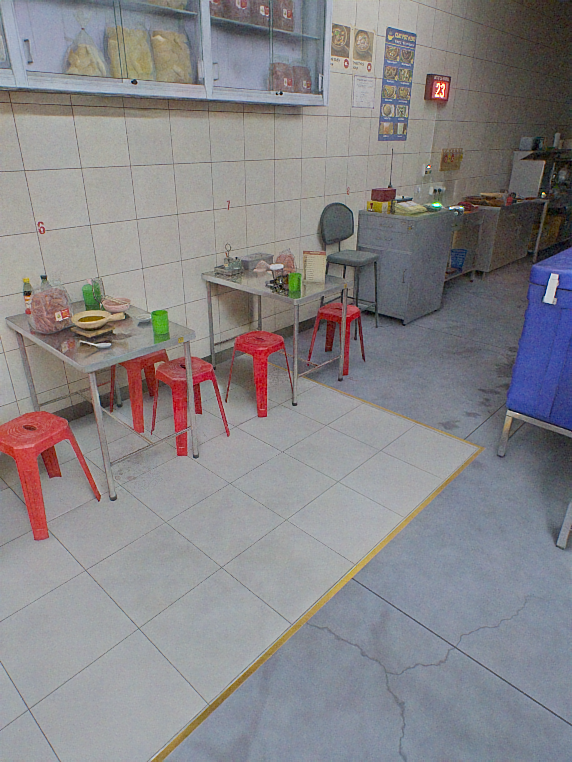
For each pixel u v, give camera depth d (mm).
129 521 2374
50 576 2078
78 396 3177
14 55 2179
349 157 4391
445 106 5267
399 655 1772
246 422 3190
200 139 3258
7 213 2570
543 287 2394
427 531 2324
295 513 2432
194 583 2050
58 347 2332
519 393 2655
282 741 1519
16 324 2604
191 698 1633
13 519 2382
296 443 2980
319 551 2210
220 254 3668
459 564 2147
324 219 4233
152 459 2824
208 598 1984
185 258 3454
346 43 3947
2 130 2445
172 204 3252
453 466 2780
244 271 3621
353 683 1681
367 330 4686
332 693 1650
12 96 2432
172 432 3079
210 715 1586
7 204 2558
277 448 2929
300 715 1587
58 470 2649
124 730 1546
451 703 1623
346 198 4532
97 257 2991
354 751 1496
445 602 1973
